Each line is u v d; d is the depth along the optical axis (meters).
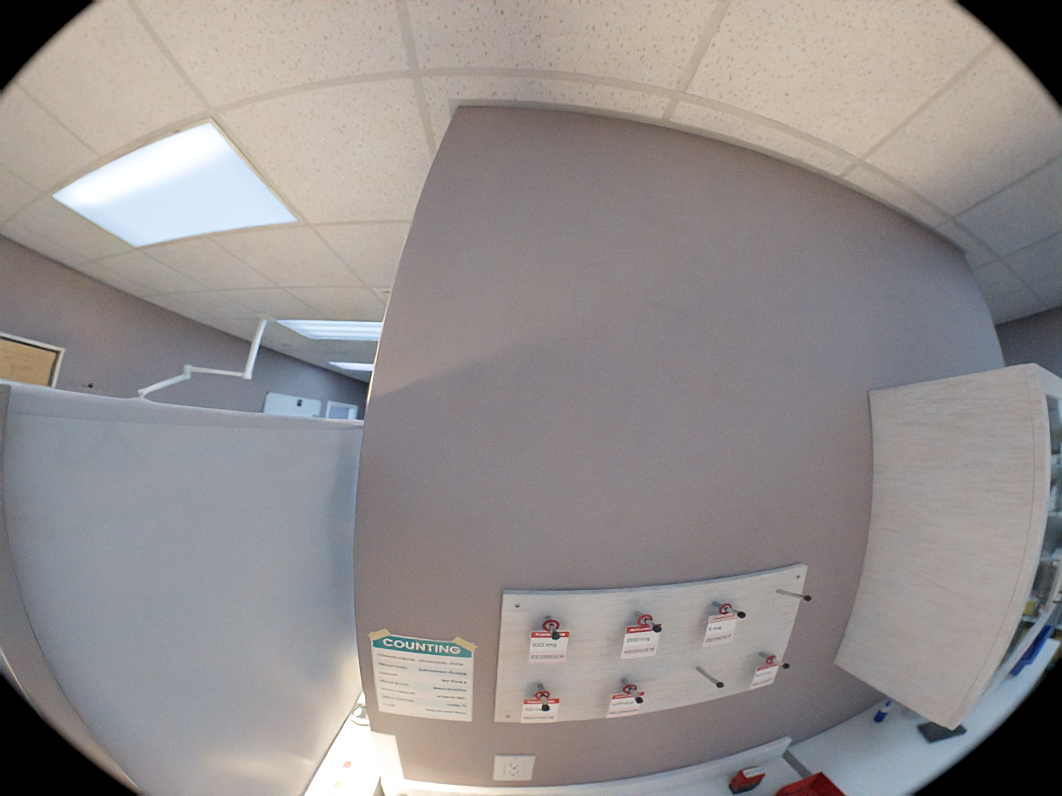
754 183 0.548
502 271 0.450
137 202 0.675
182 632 0.121
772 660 0.287
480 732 0.285
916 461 0.328
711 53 0.349
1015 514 0.144
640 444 0.403
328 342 2.919
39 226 0.523
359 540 0.355
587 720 0.298
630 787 0.229
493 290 0.442
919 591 0.242
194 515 0.169
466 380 0.410
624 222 0.486
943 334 0.506
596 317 0.441
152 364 1.774
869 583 0.339
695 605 0.340
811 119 0.436
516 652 0.316
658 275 0.465
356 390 5.667
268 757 0.113
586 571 0.361
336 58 0.382
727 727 0.286
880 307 0.496
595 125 0.557
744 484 0.397
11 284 0.564
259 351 3.096
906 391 0.364
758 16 0.228
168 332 1.898
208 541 0.177
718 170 0.547
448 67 0.446
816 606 0.351
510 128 0.538
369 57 0.396
